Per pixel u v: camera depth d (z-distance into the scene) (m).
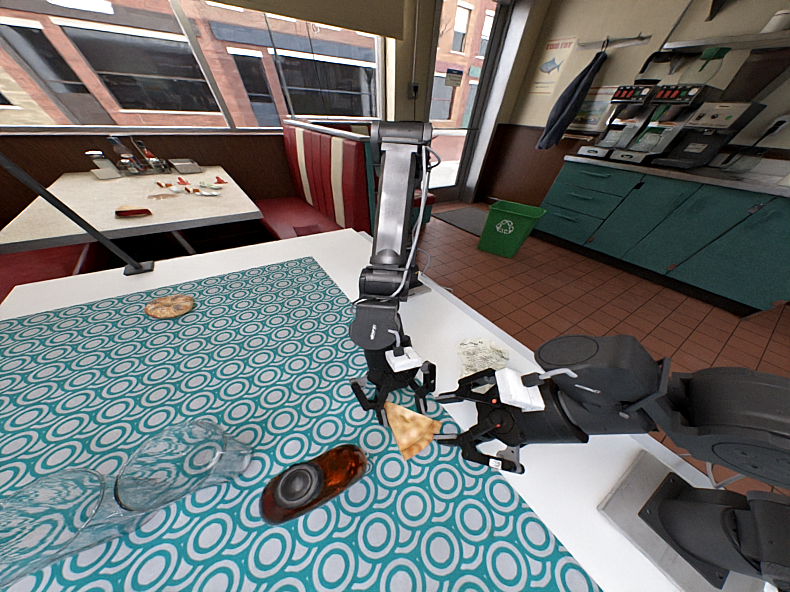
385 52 1.724
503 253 2.107
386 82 1.853
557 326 1.464
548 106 2.283
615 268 2.067
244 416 0.380
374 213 1.328
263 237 2.140
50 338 0.479
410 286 0.653
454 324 0.566
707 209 1.456
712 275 1.577
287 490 0.168
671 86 1.379
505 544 0.281
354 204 1.227
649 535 0.286
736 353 1.359
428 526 0.290
